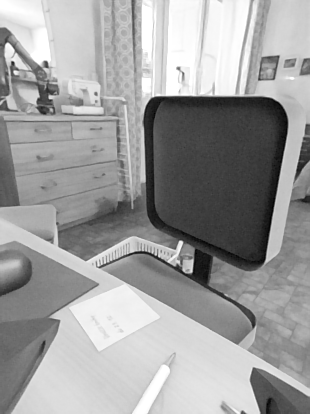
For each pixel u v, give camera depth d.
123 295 0.354
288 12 4.561
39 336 0.078
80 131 2.102
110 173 2.440
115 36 2.283
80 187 2.223
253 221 0.653
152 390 0.234
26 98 2.203
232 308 0.702
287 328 1.349
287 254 2.015
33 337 0.076
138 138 2.695
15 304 0.332
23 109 2.204
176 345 0.287
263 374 0.095
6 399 0.071
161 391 0.244
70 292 0.354
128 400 0.236
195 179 0.731
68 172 2.104
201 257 0.853
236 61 4.276
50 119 1.888
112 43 2.330
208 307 0.692
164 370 0.251
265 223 0.643
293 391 0.088
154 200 0.926
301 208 2.954
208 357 0.276
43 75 1.821
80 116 2.118
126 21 2.253
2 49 1.759
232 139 0.626
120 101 2.441
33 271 0.394
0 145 1.813
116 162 2.465
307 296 1.582
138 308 0.333
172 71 3.619
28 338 0.074
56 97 2.385
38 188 1.949
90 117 2.129
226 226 0.706
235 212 0.674
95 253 1.911
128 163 2.638
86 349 0.279
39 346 0.081
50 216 1.539
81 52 2.474
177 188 0.789
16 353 0.064
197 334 0.302
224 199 0.684
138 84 2.535
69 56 2.398
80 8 2.397
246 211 0.655
